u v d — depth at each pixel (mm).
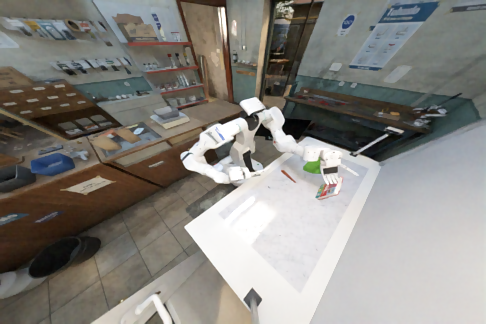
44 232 990
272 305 481
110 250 1174
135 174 1171
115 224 1338
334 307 433
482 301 246
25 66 1351
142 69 1951
